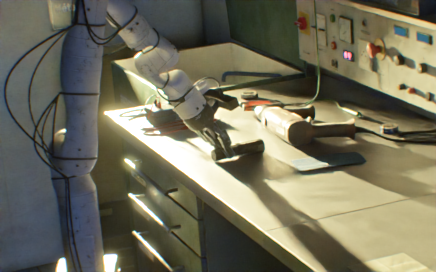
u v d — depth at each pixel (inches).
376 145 116.93
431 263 87.66
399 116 126.31
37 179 181.62
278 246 94.04
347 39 129.64
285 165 112.95
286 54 152.02
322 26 135.08
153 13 182.58
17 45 175.45
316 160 113.58
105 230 186.09
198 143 122.22
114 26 104.93
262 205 102.61
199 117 111.63
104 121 183.64
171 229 123.14
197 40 186.50
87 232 104.76
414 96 118.82
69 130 101.60
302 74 147.61
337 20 131.81
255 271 121.84
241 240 120.33
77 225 104.38
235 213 101.97
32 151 180.25
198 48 167.33
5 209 180.76
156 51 107.81
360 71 128.79
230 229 119.53
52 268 183.47
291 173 110.48
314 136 118.40
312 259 90.11
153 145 122.75
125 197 188.07
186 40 185.78
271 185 107.58
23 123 178.65
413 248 90.71
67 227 100.93
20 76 176.74
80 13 99.86
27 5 174.61
